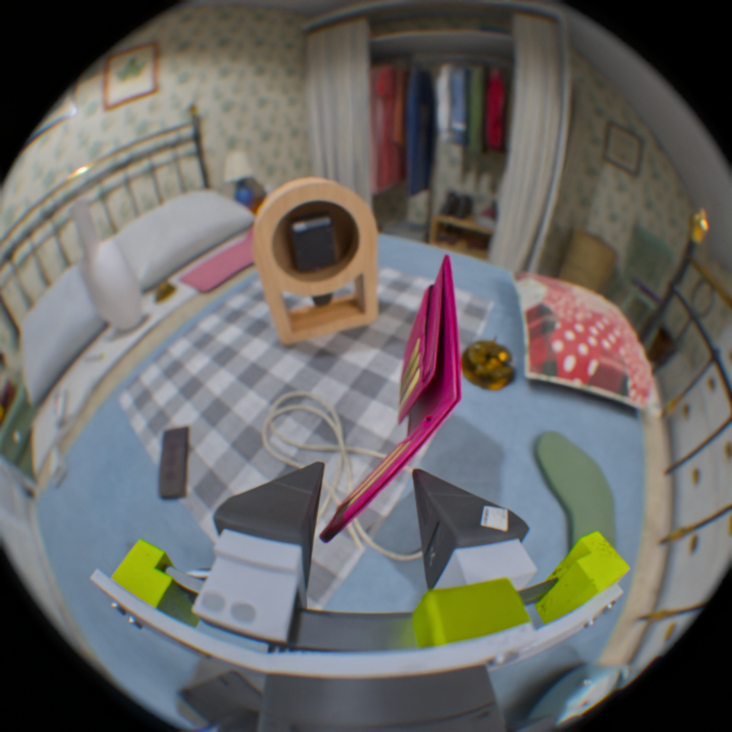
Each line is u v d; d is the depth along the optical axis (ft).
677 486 1.702
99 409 1.034
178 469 0.835
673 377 2.858
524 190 3.198
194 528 0.707
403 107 3.450
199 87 1.709
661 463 0.738
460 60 2.544
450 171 5.186
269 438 0.992
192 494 0.799
